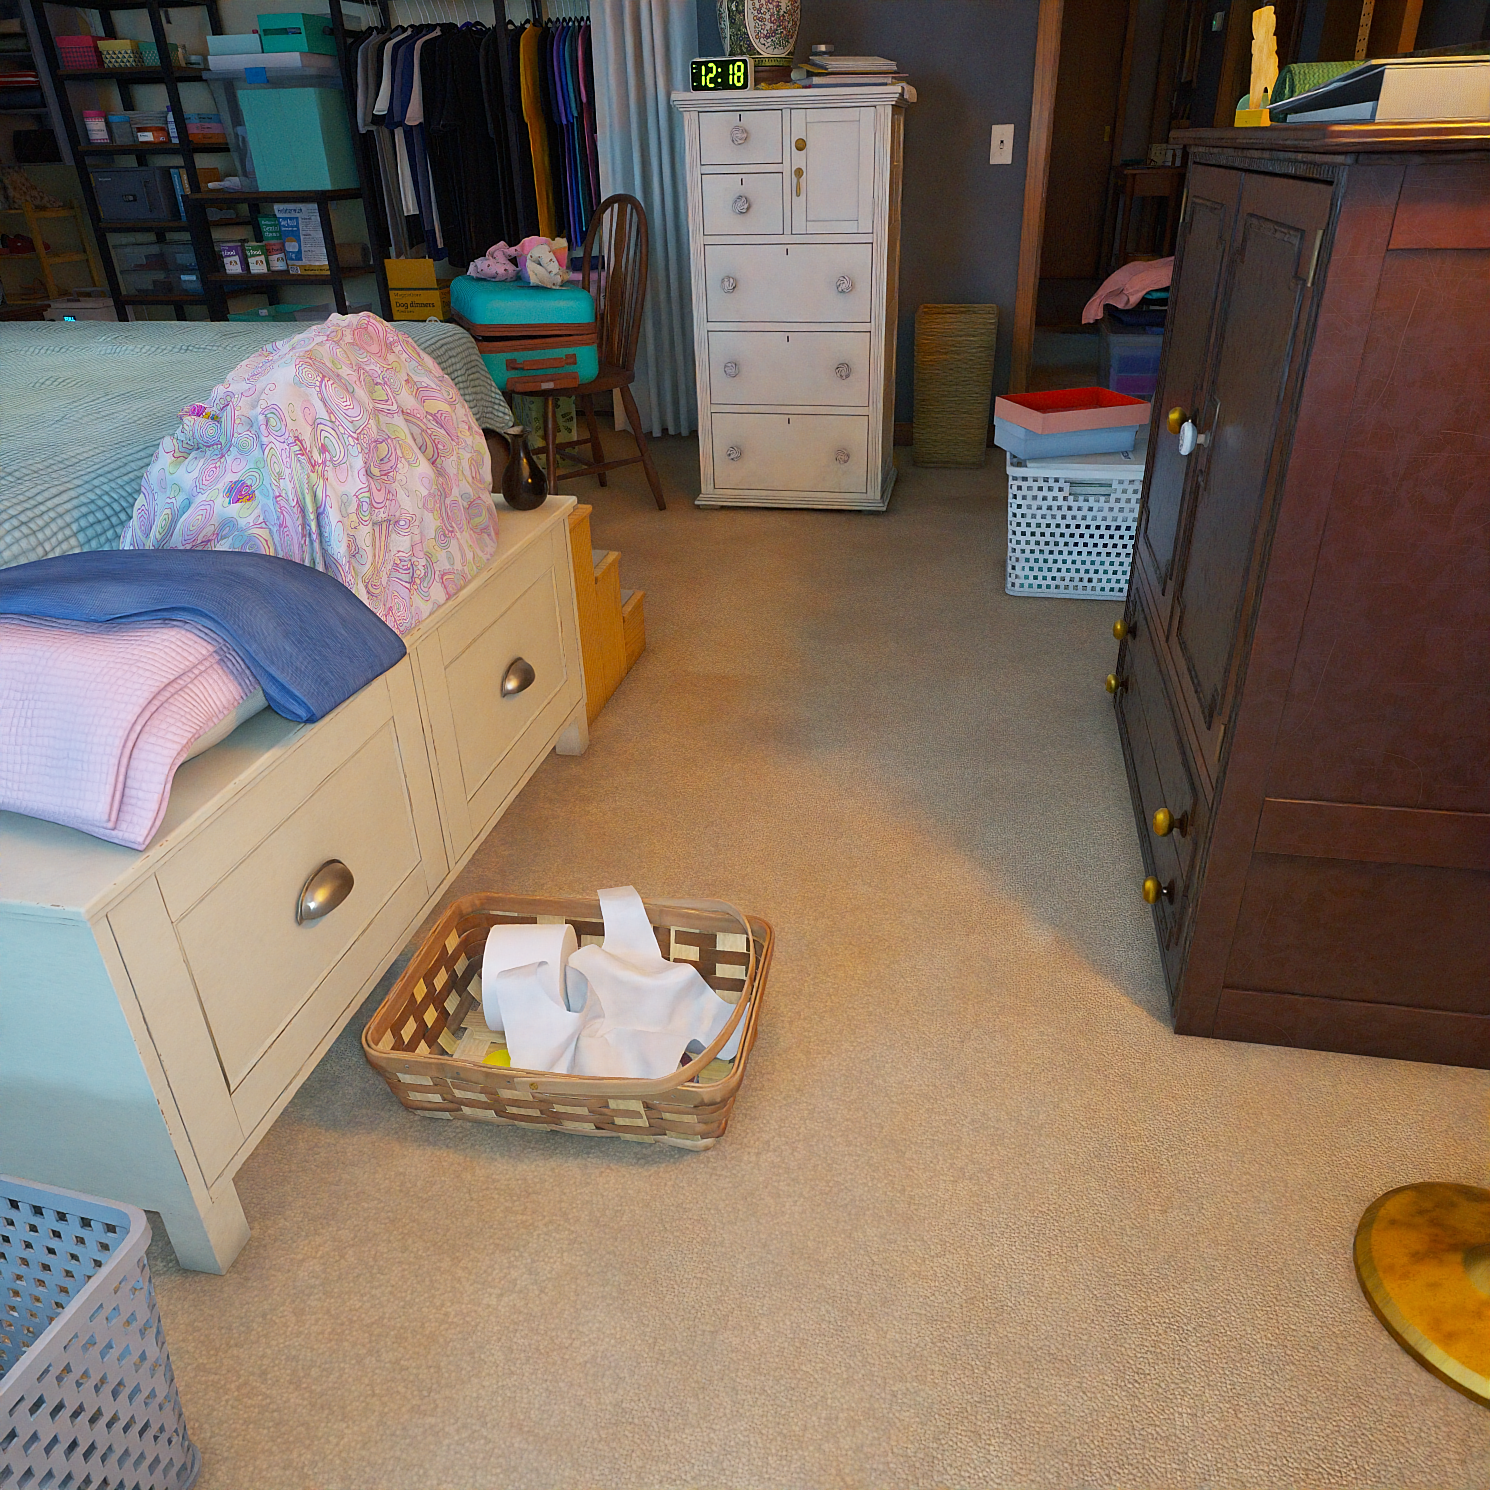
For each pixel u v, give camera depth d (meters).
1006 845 1.810
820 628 2.632
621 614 2.357
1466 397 1.028
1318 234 1.017
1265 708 1.197
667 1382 1.039
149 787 0.975
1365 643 1.150
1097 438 2.702
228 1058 1.132
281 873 1.198
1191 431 1.472
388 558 1.380
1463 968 1.304
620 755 2.107
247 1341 1.084
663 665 2.466
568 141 4.131
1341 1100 1.320
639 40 3.785
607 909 1.463
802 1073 1.378
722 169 3.055
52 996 0.984
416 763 1.469
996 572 2.941
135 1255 0.839
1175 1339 1.064
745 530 3.309
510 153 4.126
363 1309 1.111
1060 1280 1.121
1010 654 2.475
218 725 1.091
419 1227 1.194
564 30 3.973
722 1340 1.074
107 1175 1.098
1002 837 1.831
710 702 2.298
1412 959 1.312
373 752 1.367
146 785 0.975
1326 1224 1.171
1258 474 1.197
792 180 3.034
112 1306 0.833
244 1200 1.230
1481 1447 0.971
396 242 4.391
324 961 1.293
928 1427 0.997
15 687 1.004
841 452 3.320
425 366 1.515
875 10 3.555
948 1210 1.198
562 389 3.164
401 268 4.339
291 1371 1.056
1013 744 2.109
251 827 1.136
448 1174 1.255
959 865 1.764
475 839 1.665
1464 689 1.153
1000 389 4.019
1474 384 1.021
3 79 4.399
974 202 3.755
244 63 4.064
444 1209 1.214
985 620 2.652
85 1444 0.830
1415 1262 1.101
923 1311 1.095
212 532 1.292
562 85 3.967
